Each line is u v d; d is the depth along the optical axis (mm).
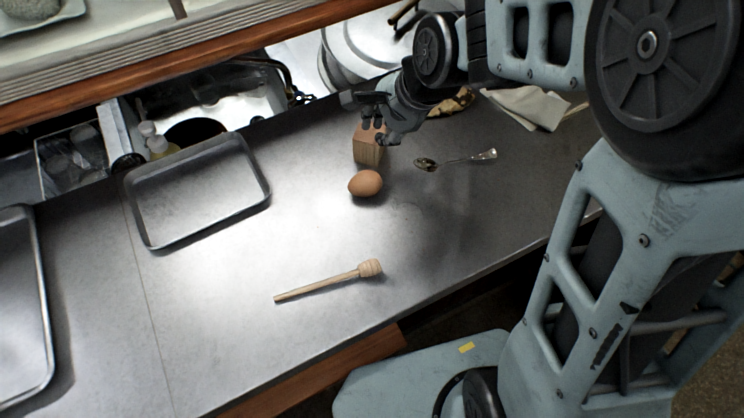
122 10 551
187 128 1102
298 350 578
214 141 745
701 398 1414
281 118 785
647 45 152
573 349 253
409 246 652
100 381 563
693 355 257
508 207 683
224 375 564
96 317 606
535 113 739
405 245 653
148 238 662
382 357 881
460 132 762
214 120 1085
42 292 604
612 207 200
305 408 1417
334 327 592
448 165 726
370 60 1140
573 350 254
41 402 552
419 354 625
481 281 1377
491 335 637
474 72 361
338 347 591
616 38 170
